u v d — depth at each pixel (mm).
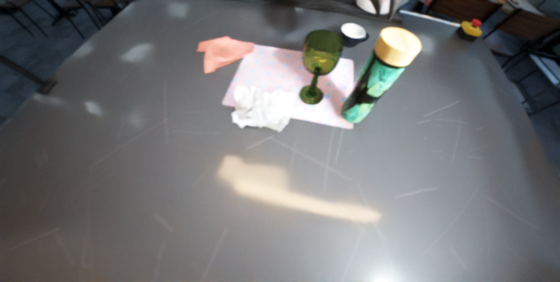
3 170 369
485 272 288
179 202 357
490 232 324
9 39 2114
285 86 510
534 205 347
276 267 305
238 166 398
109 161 395
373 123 458
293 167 398
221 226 337
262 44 610
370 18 708
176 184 375
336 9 715
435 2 1089
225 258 310
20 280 264
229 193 369
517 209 345
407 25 702
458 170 395
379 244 323
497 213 343
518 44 2151
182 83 518
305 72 540
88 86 515
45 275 271
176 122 451
